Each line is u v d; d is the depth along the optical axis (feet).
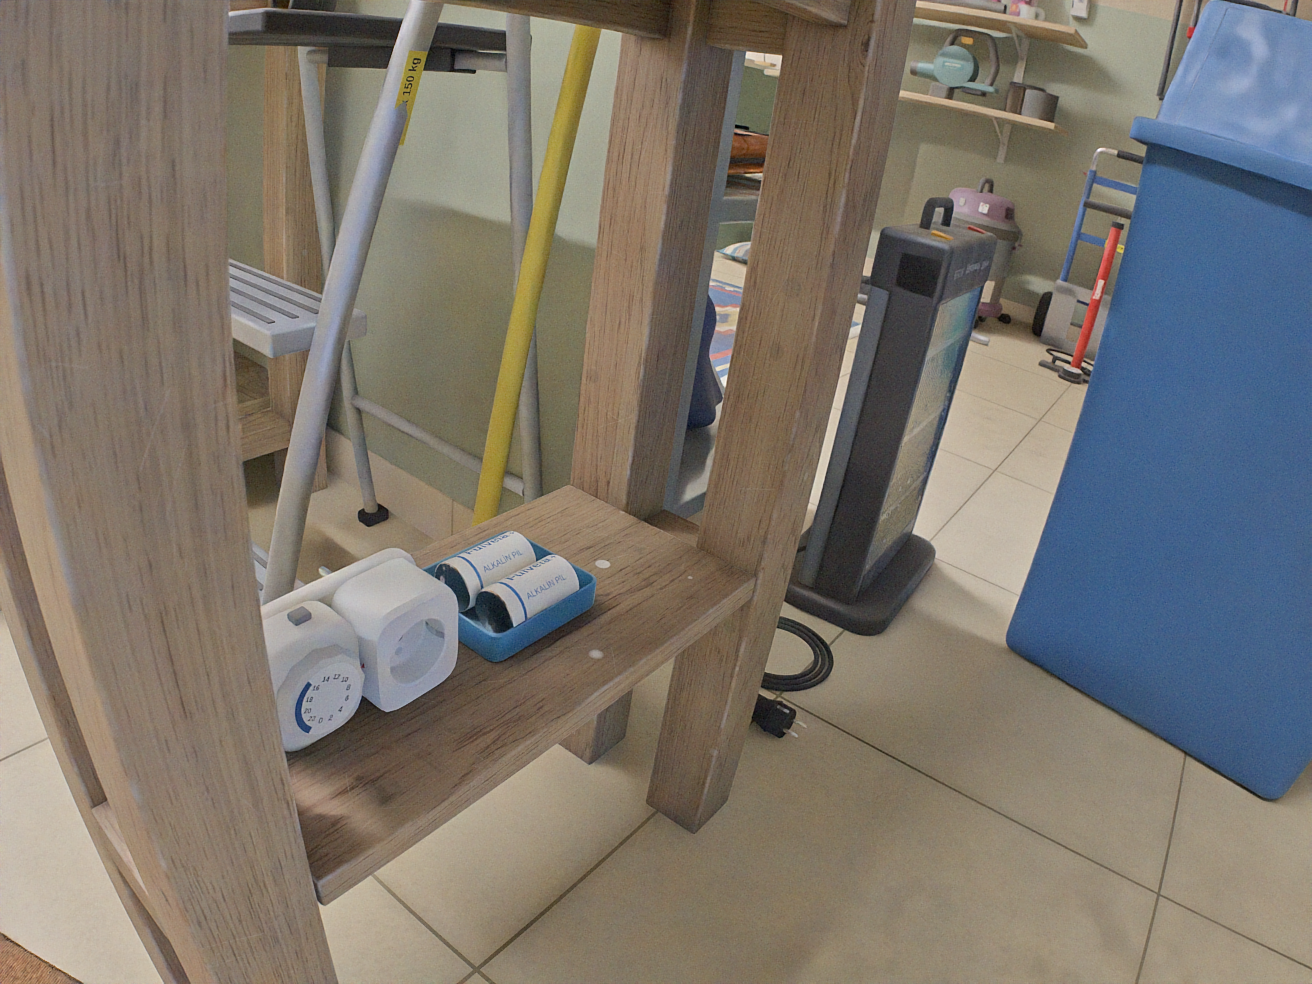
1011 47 8.826
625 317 1.987
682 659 2.231
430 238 3.159
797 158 1.587
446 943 1.995
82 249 0.539
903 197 10.382
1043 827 2.584
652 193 1.825
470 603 1.648
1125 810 2.673
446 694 1.478
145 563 0.689
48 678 1.038
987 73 9.127
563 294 2.825
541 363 2.993
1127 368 2.773
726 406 1.890
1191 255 2.478
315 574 3.378
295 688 1.198
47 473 0.581
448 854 2.258
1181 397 2.651
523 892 2.181
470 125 2.842
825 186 1.571
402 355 3.498
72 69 0.473
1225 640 2.723
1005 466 5.499
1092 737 3.034
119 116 0.518
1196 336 2.550
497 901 2.141
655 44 1.688
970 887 2.340
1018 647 3.436
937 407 3.574
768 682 3.139
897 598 3.628
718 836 2.454
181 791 0.810
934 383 3.321
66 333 0.554
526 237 2.328
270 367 3.662
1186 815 2.656
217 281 0.647
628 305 1.970
